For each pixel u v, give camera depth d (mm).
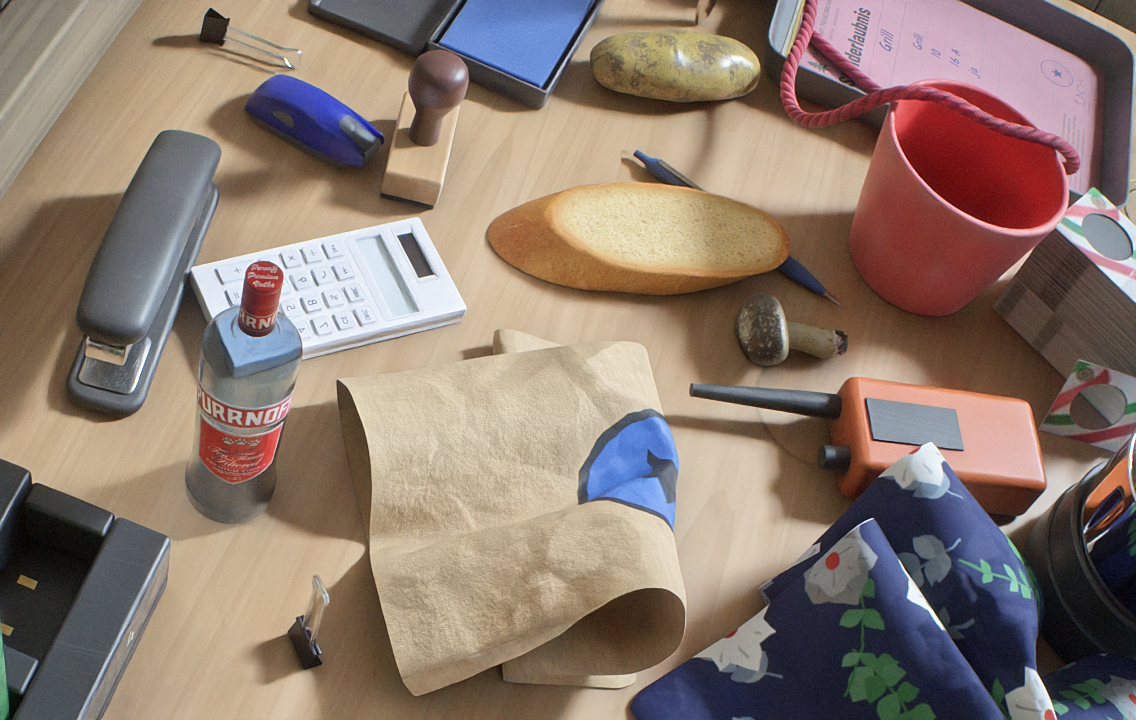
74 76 804
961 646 708
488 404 762
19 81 741
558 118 897
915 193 798
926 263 831
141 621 693
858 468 788
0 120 731
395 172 828
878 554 714
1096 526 752
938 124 858
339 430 777
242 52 880
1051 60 1005
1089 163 963
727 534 789
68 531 690
